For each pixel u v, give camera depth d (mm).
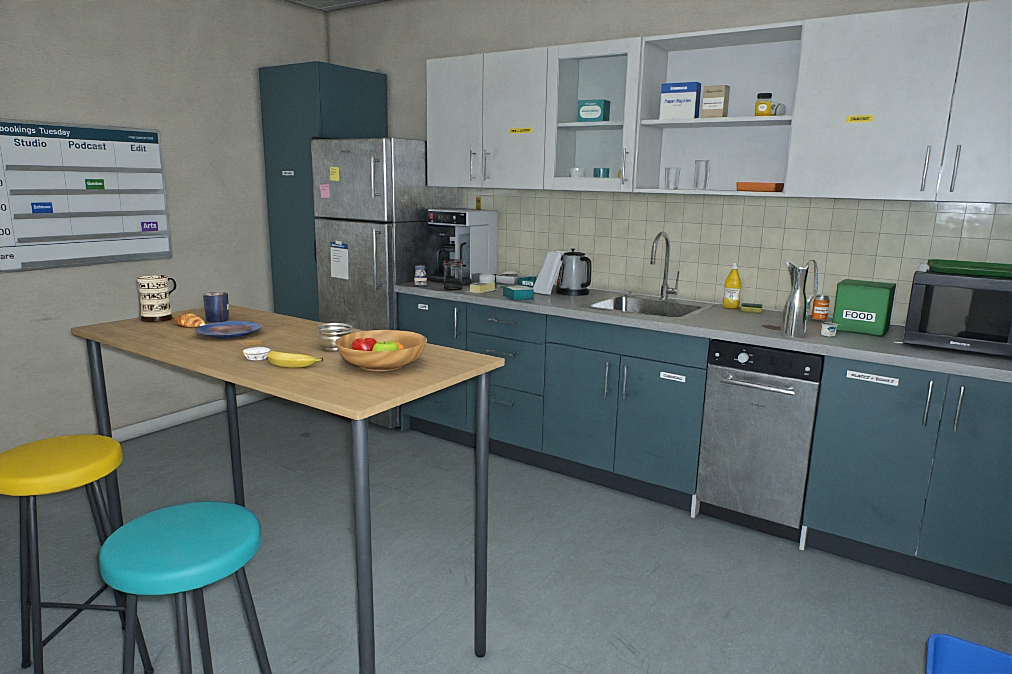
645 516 3091
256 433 3986
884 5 2793
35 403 3439
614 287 3720
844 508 2684
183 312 2499
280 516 3024
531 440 3508
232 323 2250
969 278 2422
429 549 2780
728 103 3197
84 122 3435
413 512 3085
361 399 1565
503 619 2348
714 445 2933
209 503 1638
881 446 2565
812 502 2751
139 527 1521
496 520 3027
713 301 3421
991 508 2399
